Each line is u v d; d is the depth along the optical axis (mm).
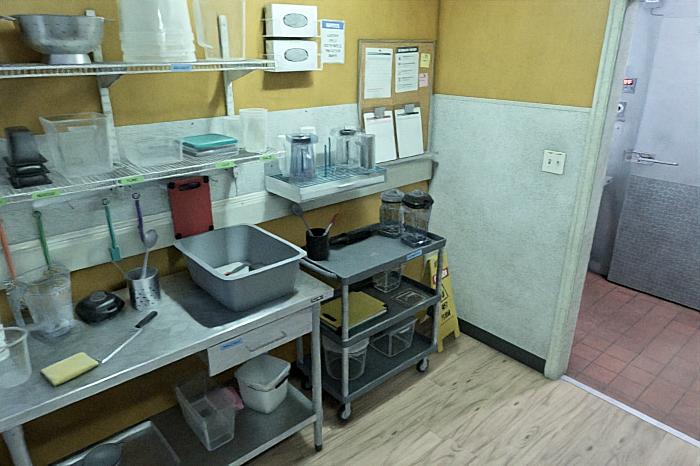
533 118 2581
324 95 2481
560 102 2453
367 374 2647
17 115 1657
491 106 2753
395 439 2428
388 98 2762
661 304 3691
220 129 2155
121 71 1580
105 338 1690
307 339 2885
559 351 2785
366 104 2665
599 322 3451
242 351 1826
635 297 3793
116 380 1512
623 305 3677
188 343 1662
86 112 1792
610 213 3998
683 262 3582
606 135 2364
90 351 1618
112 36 1780
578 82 2364
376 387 2796
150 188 2022
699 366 2979
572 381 2842
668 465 2278
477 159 2908
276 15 2100
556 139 2514
